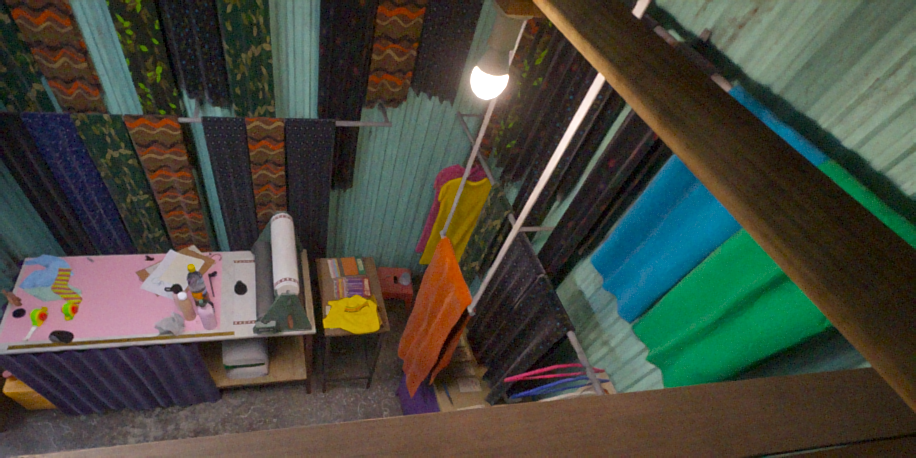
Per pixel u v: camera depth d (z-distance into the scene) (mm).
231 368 2465
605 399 694
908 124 793
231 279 2267
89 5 1674
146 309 2099
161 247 2488
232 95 1933
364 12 1728
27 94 1815
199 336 2048
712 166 338
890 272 248
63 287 2096
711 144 339
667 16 1242
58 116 1809
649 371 1393
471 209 2169
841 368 910
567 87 1519
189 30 1703
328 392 2834
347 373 2931
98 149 1938
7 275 2623
